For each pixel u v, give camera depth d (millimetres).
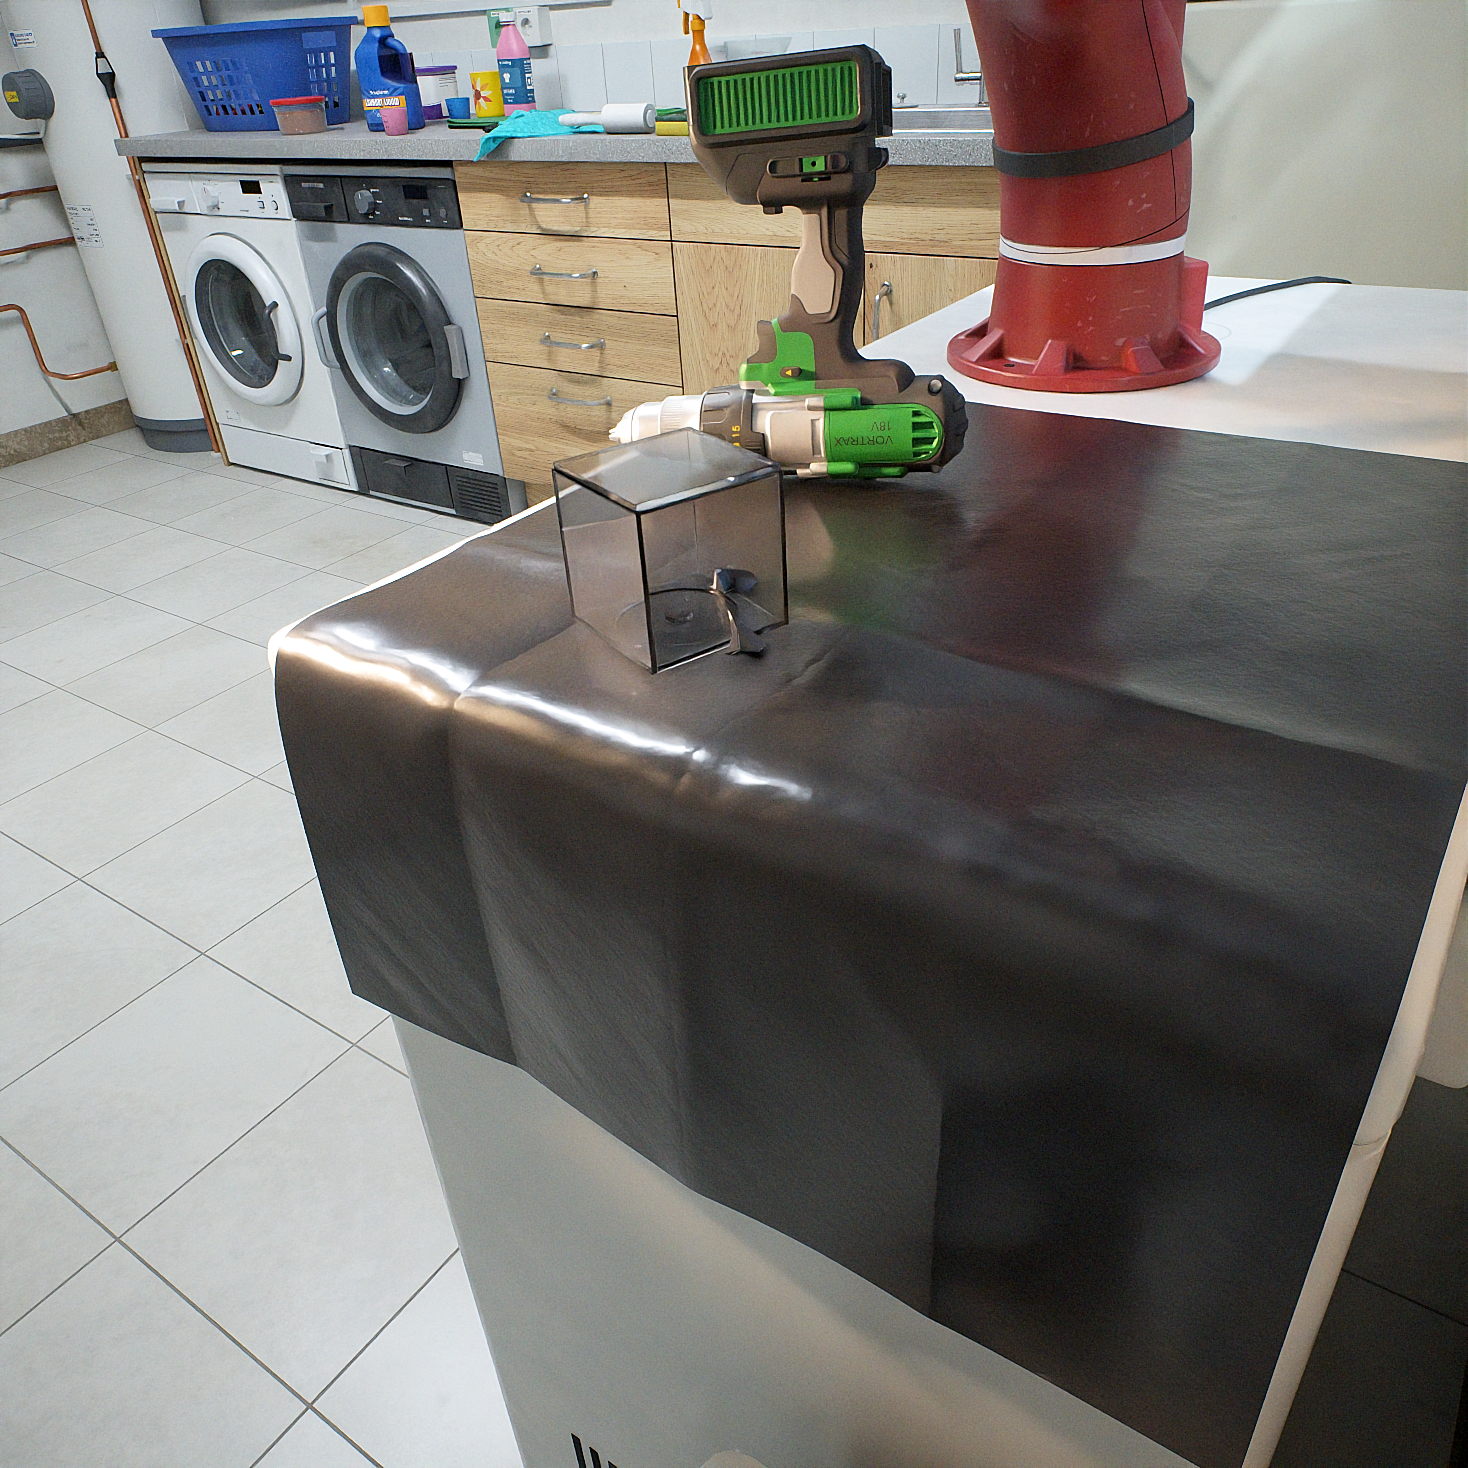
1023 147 822
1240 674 490
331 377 3111
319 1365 1136
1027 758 445
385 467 3096
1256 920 355
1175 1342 412
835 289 660
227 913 1736
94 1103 1436
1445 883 376
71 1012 1576
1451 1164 1252
